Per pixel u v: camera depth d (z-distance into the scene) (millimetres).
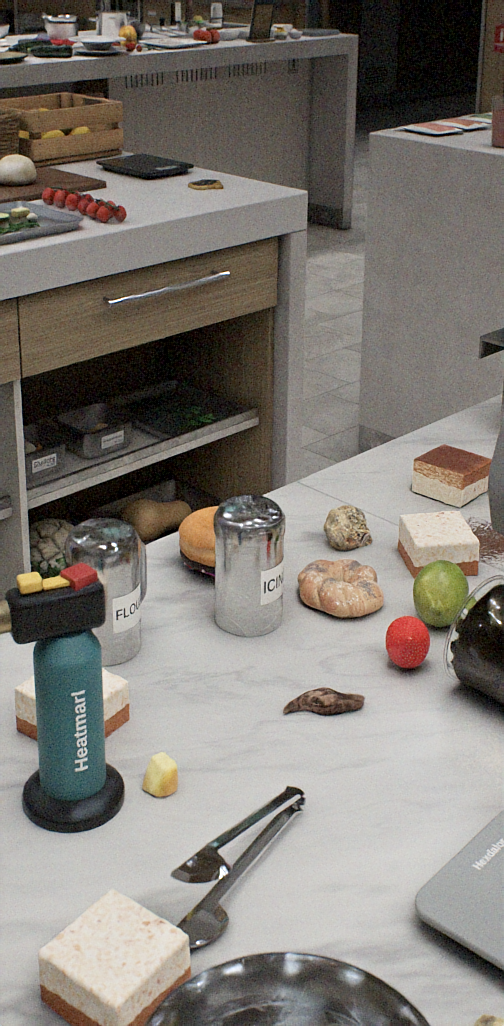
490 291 3632
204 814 999
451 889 896
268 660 1205
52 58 5611
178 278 2817
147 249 2692
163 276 2783
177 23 6869
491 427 1758
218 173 3199
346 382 4836
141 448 2943
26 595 933
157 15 9954
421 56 11885
